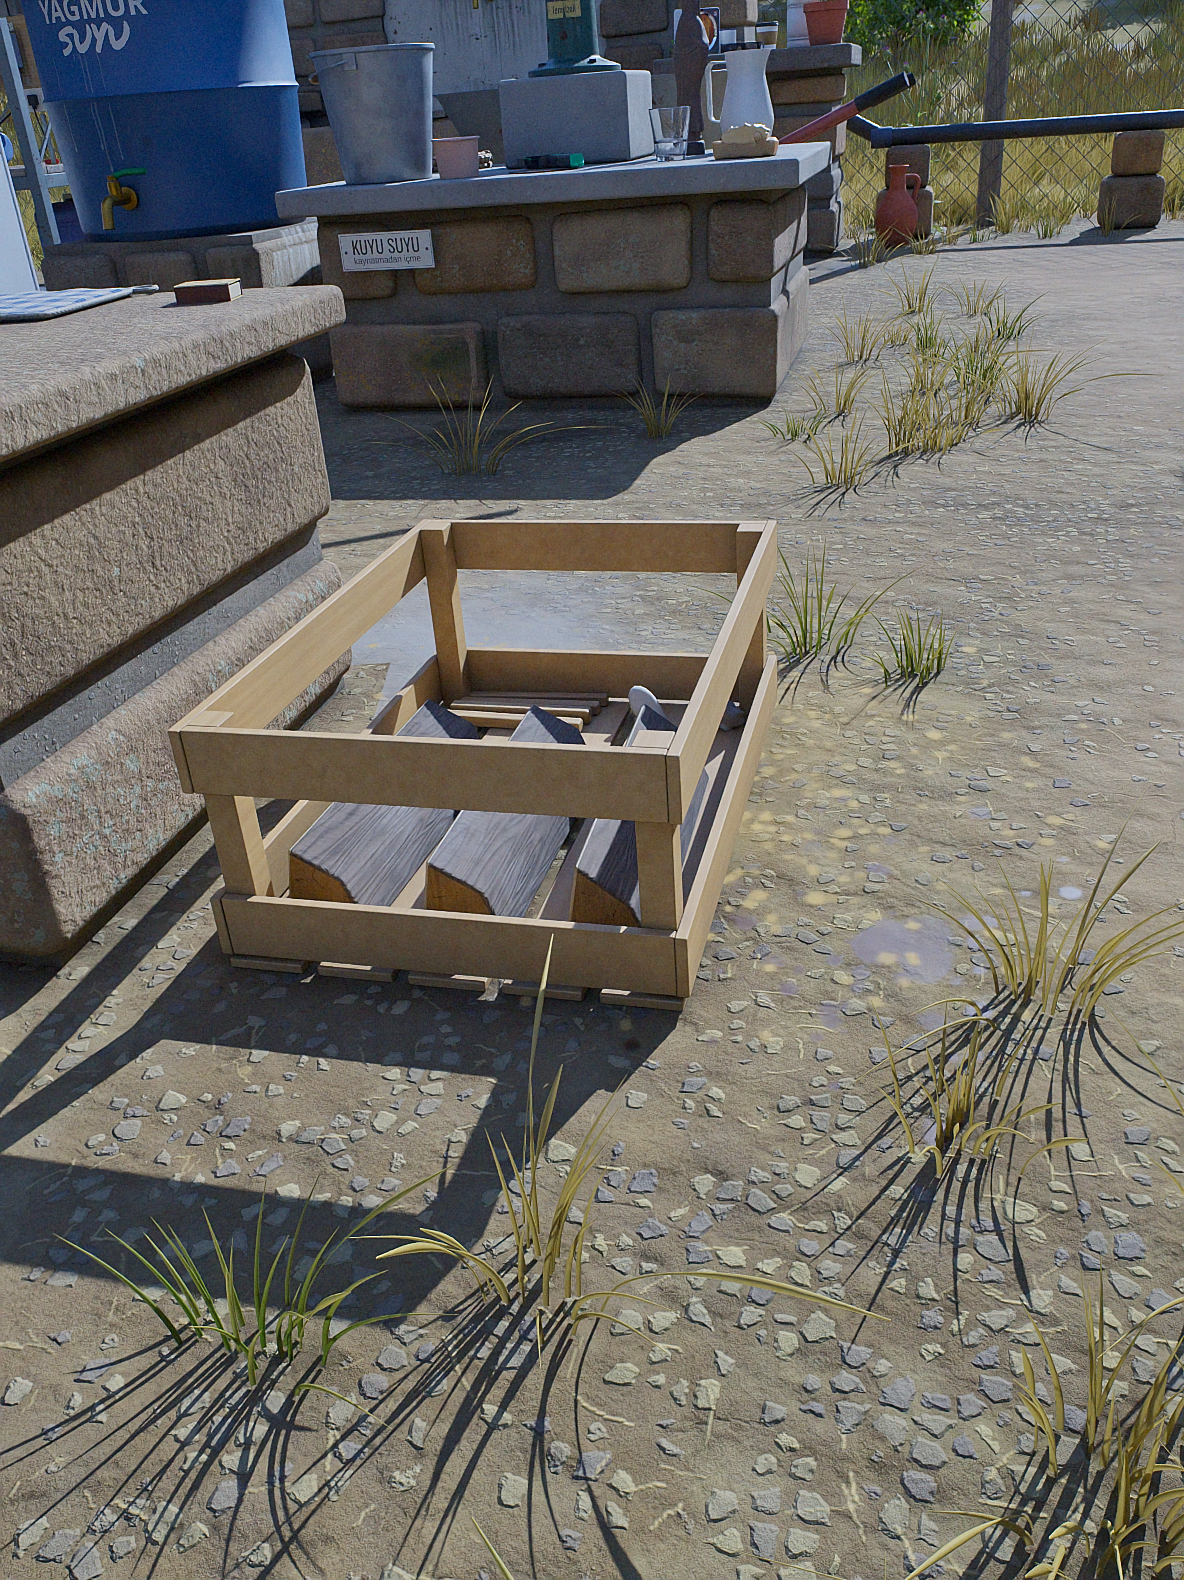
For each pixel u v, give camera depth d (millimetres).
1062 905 973
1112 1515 561
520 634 1551
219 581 1159
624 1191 748
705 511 1965
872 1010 878
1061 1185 729
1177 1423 597
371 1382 646
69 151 2876
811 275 4364
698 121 2743
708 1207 733
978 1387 620
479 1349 659
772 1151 768
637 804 821
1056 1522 560
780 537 1824
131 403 958
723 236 2464
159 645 1095
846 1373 632
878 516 1880
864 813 1116
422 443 2513
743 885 1028
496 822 1019
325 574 1360
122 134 2785
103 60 2717
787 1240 708
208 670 1145
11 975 988
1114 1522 558
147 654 1079
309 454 1298
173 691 1096
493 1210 742
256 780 887
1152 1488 570
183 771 898
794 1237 709
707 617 1564
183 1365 663
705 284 2535
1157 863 1015
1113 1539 526
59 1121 836
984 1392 618
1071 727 1234
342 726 1355
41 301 1235
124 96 2740
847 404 2556
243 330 1104
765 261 2470
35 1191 781
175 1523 588
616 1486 589
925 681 1353
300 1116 824
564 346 2636
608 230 2511
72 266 2964
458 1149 788
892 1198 729
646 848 846
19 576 902
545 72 2696
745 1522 570
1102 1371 599
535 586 1710
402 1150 790
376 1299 692
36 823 930
